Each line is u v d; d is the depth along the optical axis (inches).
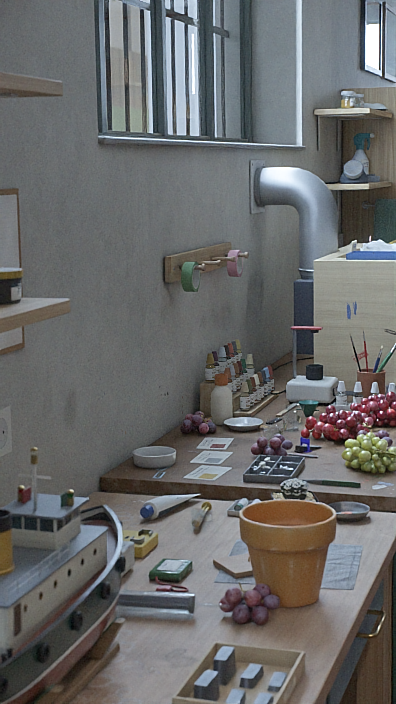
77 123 87.92
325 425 103.21
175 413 111.69
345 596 69.38
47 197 83.36
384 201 181.44
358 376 120.17
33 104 80.80
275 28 157.12
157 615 66.90
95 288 92.17
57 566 55.09
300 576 66.97
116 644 61.80
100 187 92.50
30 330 81.42
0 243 76.44
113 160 94.90
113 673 59.38
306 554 66.58
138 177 100.38
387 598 85.70
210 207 120.22
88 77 89.61
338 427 103.27
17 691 49.65
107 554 62.26
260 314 140.64
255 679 57.39
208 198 119.48
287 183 133.68
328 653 61.38
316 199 133.03
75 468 89.56
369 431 104.74
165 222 107.28
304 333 133.62
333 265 123.66
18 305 63.38
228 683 57.66
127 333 99.06
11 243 77.92
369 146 180.47
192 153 114.11
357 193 184.89
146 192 102.34
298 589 67.23
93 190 91.19
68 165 86.60
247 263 134.38
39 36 81.38
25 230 80.21
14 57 77.91
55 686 52.36
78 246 88.78
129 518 85.39
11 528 54.33
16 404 79.73
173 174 108.98
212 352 117.32
